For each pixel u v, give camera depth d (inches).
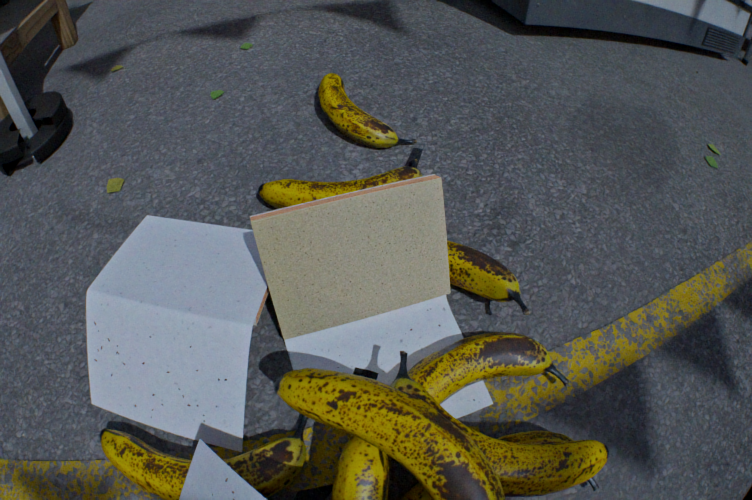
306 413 9.09
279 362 13.35
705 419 10.63
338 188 16.10
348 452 9.20
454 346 12.37
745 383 11.09
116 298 11.44
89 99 24.47
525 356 11.95
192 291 12.13
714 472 9.16
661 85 25.99
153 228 14.51
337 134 20.34
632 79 25.87
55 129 20.41
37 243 16.55
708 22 28.33
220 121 21.40
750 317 13.02
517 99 22.59
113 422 11.73
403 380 10.76
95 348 11.51
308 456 11.37
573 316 14.02
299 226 11.92
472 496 7.17
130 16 35.12
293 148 19.75
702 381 11.64
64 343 13.44
